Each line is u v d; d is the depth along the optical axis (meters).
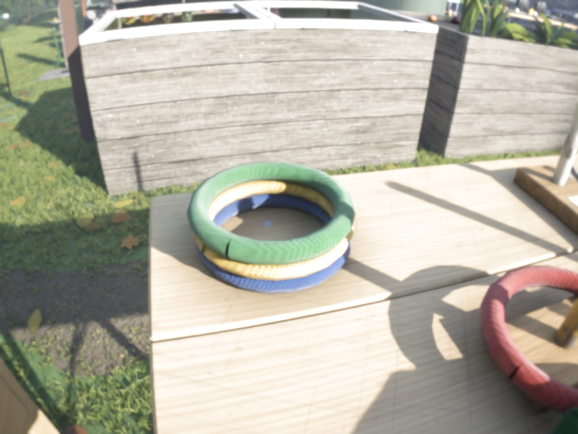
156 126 1.691
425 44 1.802
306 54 1.692
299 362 0.266
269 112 1.802
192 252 0.356
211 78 1.641
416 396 0.244
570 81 2.164
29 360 1.048
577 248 0.378
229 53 1.602
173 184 1.872
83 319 1.205
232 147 1.850
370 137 2.021
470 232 0.394
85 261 1.438
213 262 0.313
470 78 1.973
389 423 0.228
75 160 2.096
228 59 1.615
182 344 0.273
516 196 0.458
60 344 1.114
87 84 1.499
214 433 0.220
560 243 0.382
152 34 1.469
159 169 1.808
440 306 0.311
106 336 1.159
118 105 1.589
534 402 0.228
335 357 0.270
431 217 0.414
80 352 1.099
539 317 0.270
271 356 0.269
